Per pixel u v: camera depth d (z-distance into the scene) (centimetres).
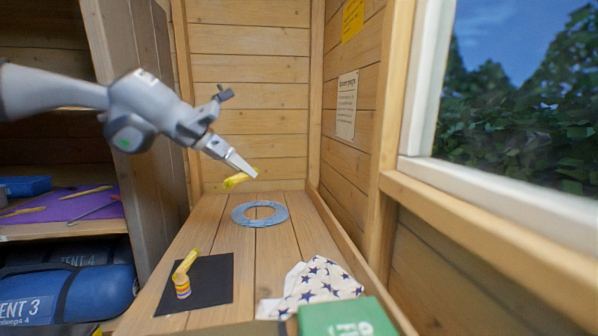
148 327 48.7
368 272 55.5
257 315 51.3
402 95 50.0
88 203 92.1
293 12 115.7
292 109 128.5
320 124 128.0
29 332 66.6
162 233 90.7
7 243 113.4
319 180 137.8
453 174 37.6
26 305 79.9
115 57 64.3
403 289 56.9
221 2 110.3
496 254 27.2
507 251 26.0
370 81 70.7
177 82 117.7
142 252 77.2
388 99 49.8
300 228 89.9
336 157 105.0
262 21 114.8
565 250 23.6
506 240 26.0
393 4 45.8
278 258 71.7
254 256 72.9
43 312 80.3
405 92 49.9
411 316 54.1
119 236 112.4
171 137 48.7
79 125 115.8
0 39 102.9
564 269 21.2
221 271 65.0
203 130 49.2
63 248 105.5
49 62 107.5
